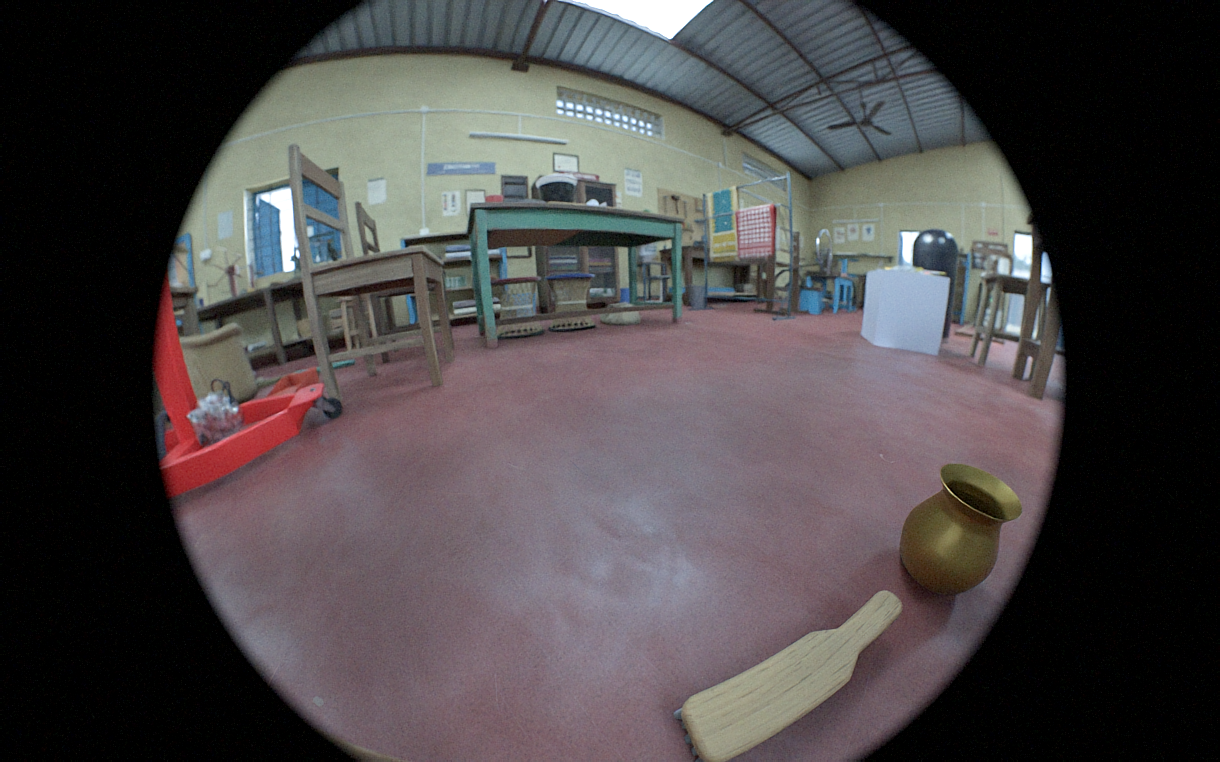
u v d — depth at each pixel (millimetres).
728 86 2900
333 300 2231
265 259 1841
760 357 1008
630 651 169
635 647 172
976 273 2993
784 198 5371
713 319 2223
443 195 2518
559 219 1427
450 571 237
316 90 1309
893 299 1110
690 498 343
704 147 3957
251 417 507
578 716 121
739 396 657
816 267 6415
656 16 1761
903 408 507
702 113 3606
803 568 218
